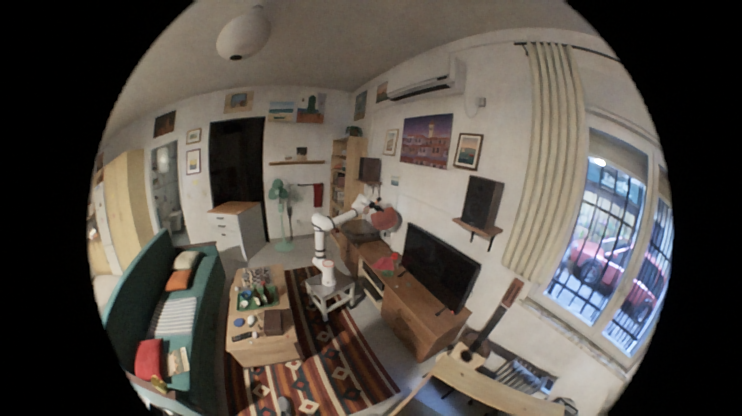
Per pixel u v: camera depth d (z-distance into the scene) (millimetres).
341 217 1505
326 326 1573
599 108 234
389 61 1455
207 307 1053
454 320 1127
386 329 1635
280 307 1212
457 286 1095
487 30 568
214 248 1597
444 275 1198
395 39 1005
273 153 2406
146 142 818
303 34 840
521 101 666
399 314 1267
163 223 2094
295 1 382
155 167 1660
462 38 786
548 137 502
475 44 730
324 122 2619
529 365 706
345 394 958
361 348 1395
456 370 570
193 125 1417
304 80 1944
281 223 2700
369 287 1916
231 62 891
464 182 1183
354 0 485
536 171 610
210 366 678
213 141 2567
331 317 1692
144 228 1119
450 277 1148
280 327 971
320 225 1442
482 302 1123
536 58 367
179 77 529
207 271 1312
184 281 974
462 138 1105
